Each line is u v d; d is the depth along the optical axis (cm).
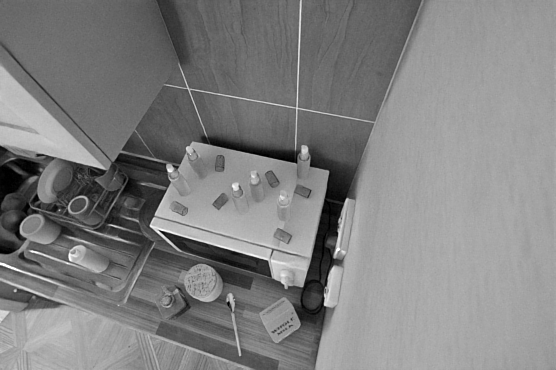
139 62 58.4
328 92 66.7
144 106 63.0
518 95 15.4
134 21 54.7
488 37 20.4
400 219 32.2
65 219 107.7
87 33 45.6
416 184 29.3
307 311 91.7
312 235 77.3
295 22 54.5
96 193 107.0
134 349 166.5
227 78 71.8
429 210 24.3
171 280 98.0
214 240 77.8
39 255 104.5
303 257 74.9
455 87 24.6
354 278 53.0
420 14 46.1
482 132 18.3
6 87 39.4
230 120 86.0
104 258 99.6
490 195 15.9
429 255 22.3
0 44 34.8
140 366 162.2
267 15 54.8
